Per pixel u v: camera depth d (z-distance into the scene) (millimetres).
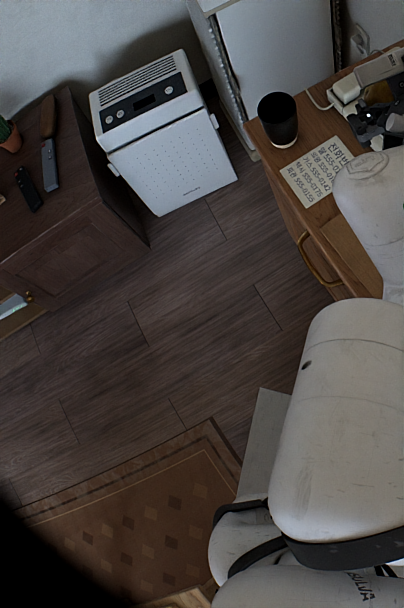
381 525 180
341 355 263
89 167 1166
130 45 1448
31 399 1180
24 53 1146
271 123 897
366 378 249
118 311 1426
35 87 1258
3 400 1142
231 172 1644
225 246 1598
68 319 1375
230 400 1325
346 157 990
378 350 267
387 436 221
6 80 1148
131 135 1243
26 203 1084
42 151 1152
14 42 1092
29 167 1143
